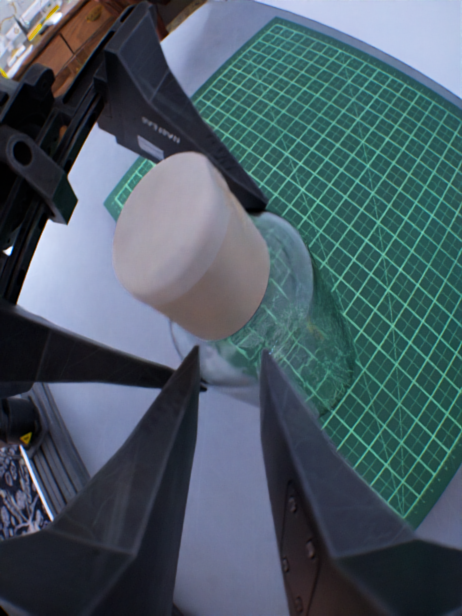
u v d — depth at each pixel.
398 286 0.367
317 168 0.440
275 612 0.285
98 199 0.536
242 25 0.595
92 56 0.118
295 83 0.500
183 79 0.579
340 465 0.059
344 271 0.389
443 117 0.419
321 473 0.058
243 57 0.552
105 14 1.375
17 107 0.085
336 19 0.508
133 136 0.137
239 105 0.512
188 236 0.079
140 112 0.118
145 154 0.146
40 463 0.378
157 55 0.109
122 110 0.123
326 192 0.425
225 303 0.095
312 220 0.418
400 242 0.382
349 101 0.464
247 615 0.289
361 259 0.388
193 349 0.089
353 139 0.441
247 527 0.327
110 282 0.472
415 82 0.449
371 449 0.322
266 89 0.510
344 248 0.397
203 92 0.546
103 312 0.460
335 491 0.054
